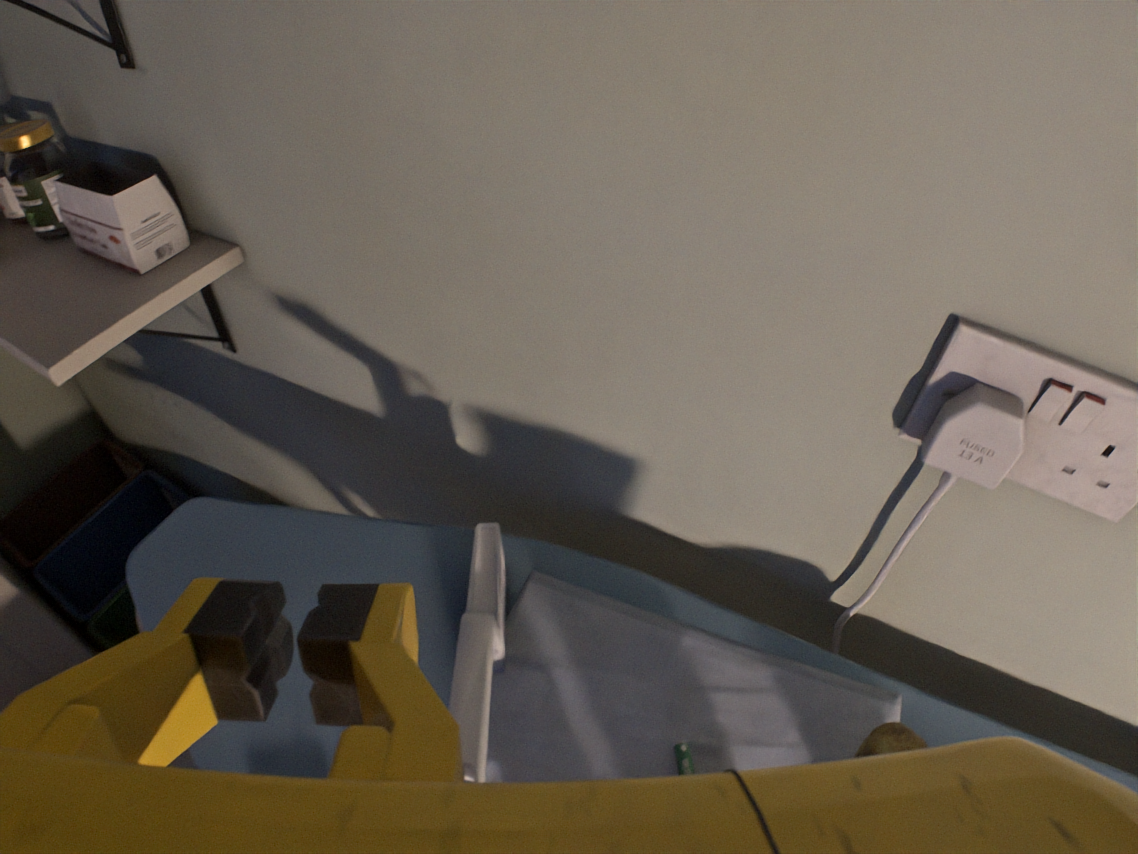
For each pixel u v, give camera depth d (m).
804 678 0.436
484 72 0.341
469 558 0.500
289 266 0.556
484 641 0.350
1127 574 0.344
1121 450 0.292
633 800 0.053
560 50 0.313
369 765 0.063
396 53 0.358
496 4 0.310
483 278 0.452
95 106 0.540
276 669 0.098
